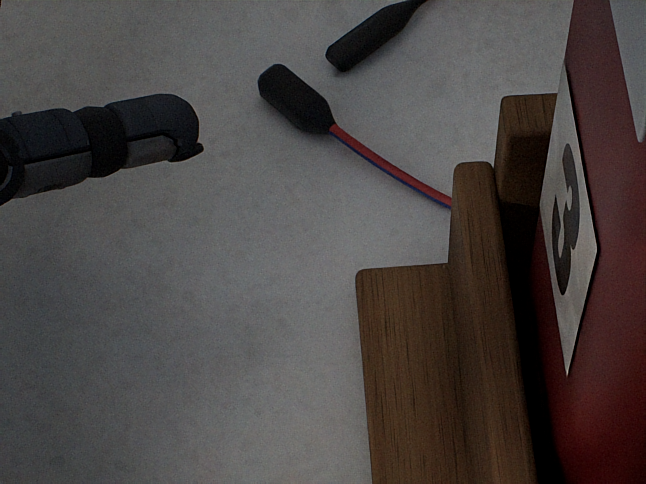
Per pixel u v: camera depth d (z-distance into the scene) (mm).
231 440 446
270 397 454
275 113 506
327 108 496
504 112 392
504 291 399
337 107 510
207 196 488
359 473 444
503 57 527
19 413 444
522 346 433
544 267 377
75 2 523
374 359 449
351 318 470
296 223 486
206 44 519
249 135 501
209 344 461
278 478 441
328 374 459
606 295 303
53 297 465
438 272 466
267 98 502
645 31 238
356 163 499
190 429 447
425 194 492
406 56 523
